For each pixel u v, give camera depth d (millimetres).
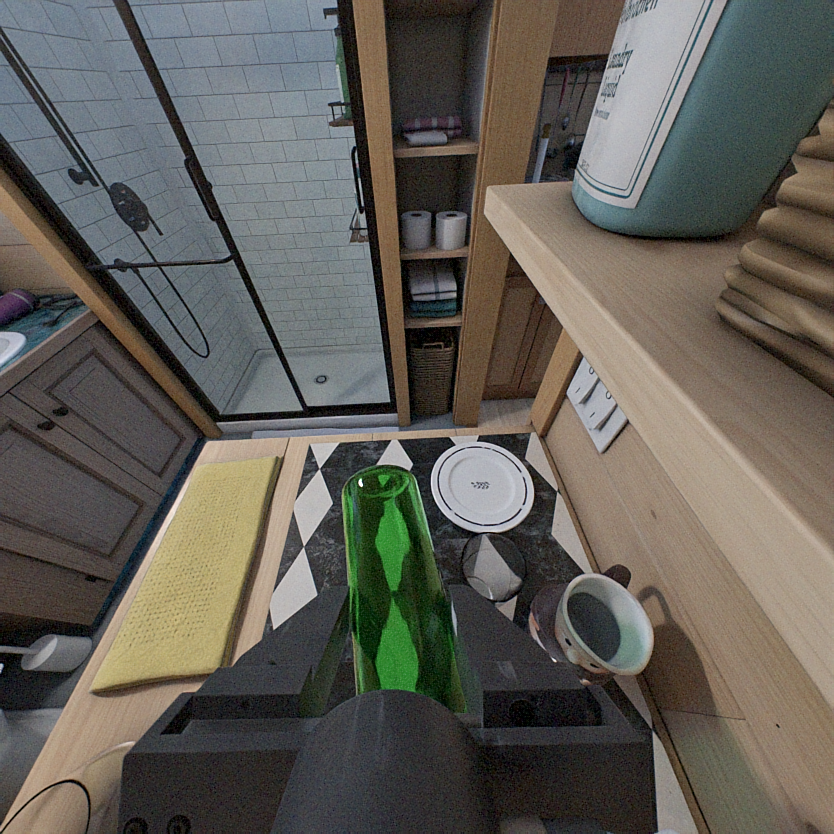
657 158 139
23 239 1084
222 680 100
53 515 989
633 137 142
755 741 226
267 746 85
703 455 77
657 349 97
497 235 996
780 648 205
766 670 214
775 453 69
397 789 61
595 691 103
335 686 333
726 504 72
